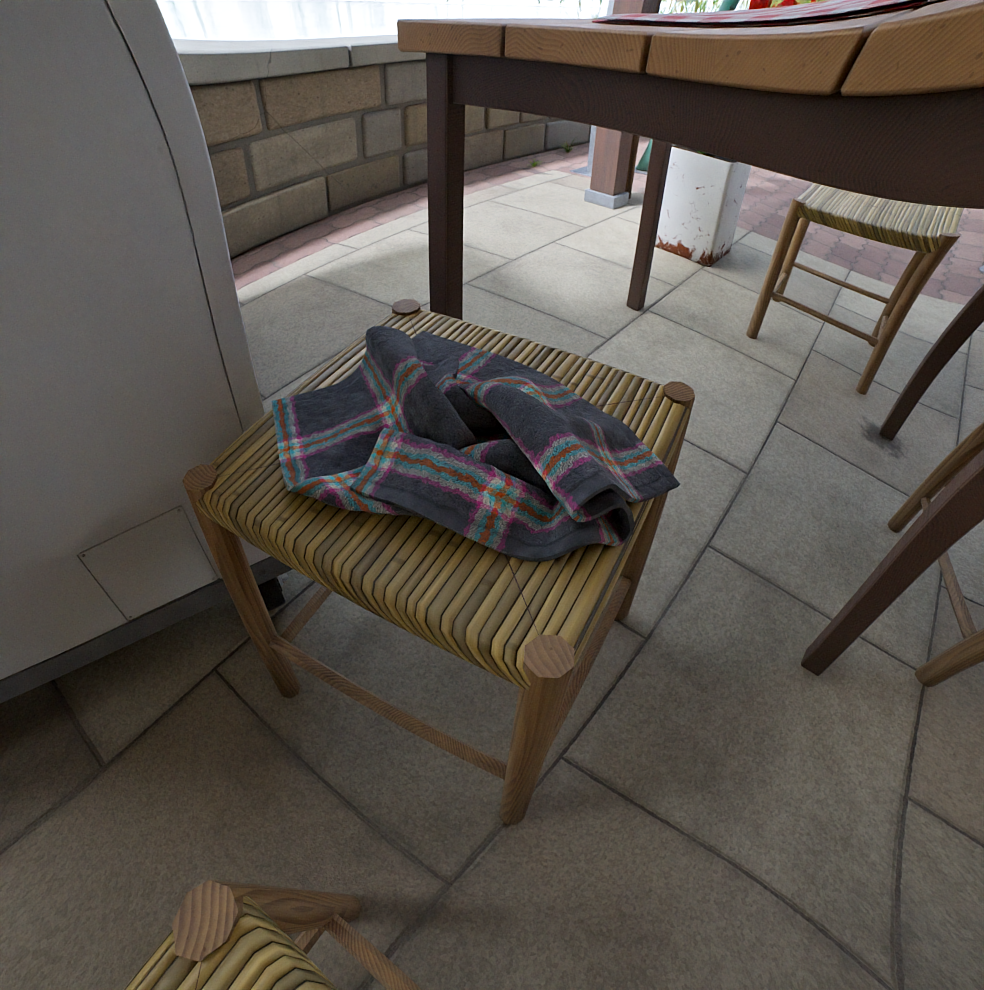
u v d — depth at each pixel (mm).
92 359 374
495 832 560
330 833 550
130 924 475
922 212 1003
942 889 513
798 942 477
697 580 792
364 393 458
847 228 968
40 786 555
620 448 427
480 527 363
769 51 333
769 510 886
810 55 323
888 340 1036
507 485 375
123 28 275
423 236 1596
